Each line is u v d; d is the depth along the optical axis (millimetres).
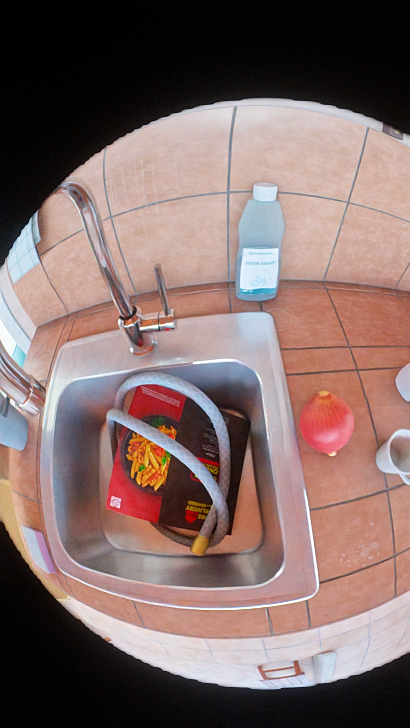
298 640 737
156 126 88
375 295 479
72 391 345
